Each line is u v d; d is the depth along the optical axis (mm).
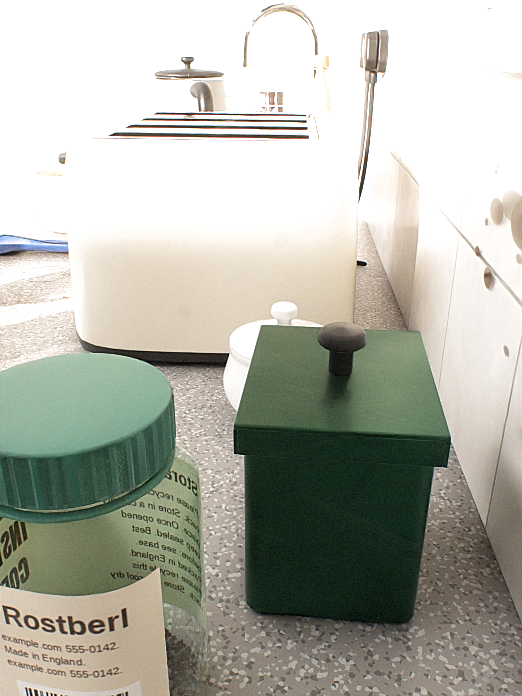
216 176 509
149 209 520
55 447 192
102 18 2488
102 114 2638
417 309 609
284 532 302
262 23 2470
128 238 530
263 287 540
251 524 304
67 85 2597
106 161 514
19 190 2784
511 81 359
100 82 2587
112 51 2536
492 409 377
